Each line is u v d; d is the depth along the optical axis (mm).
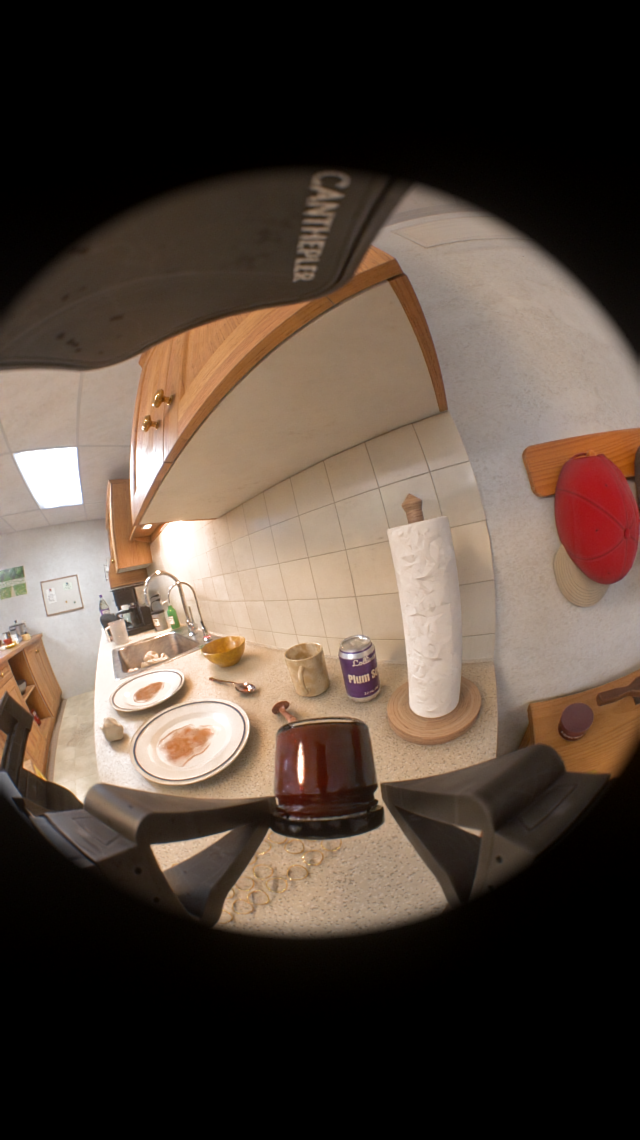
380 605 449
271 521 615
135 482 505
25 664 714
